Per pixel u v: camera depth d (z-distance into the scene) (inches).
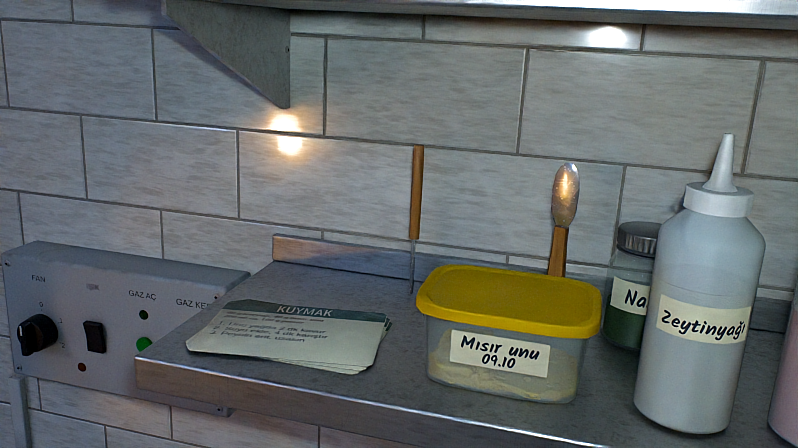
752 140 24.21
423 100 27.07
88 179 32.38
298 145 29.04
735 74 23.83
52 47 31.13
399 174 28.12
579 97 25.44
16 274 32.16
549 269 24.73
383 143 28.02
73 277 31.27
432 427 19.03
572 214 24.01
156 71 30.00
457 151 27.23
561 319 19.23
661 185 25.43
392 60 27.03
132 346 31.33
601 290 26.68
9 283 32.41
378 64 27.22
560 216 24.24
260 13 25.27
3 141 33.22
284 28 27.33
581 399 20.00
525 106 26.06
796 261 24.82
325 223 29.57
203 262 31.79
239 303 25.34
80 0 30.13
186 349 21.89
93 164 32.10
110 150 31.65
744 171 24.58
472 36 25.93
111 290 30.86
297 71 28.23
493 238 27.69
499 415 18.96
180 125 30.37
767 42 23.33
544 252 27.26
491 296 20.66
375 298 26.72
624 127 25.26
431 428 19.04
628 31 24.42
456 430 18.84
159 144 30.88
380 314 24.96
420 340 23.30
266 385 20.21
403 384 20.37
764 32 23.28
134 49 30.03
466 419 18.73
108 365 32.00
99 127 31.51
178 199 31.33
